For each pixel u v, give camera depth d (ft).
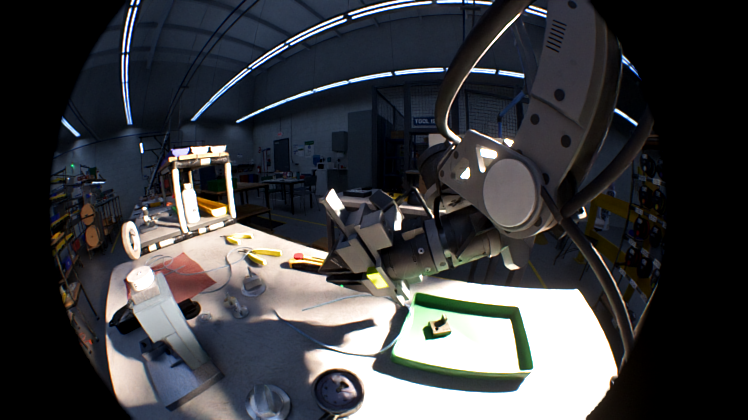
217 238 1.784
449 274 5.573
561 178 0.186
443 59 12.636
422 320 0.819
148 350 0.266
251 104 24.839
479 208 0.379
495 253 0.474
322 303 0.968
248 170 26.697
